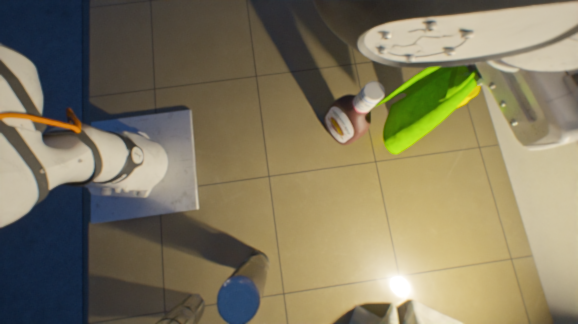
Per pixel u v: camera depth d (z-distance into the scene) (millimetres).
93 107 647
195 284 571
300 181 616
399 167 623
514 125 215
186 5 704
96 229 592
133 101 651
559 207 555
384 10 75
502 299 569
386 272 578
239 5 705
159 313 560
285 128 640
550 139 177
